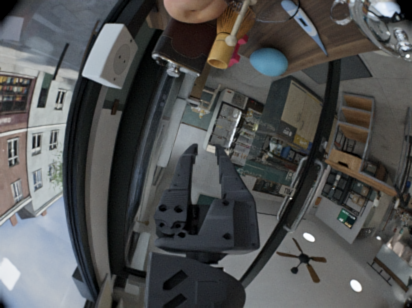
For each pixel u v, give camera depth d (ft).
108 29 0.413
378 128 4.451
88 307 2.509
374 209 9.576
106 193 1.697
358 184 10.300
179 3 0.342
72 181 1.017
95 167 1.255
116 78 0.619
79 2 1.999
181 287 0.205
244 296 0.235
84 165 1.123
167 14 0.659
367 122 3.810
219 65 0.638
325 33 0.394
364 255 7.278
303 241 9.079
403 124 2.370
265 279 5.164
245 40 0.685
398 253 5.742
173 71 0.735
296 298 4.010
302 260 5.440
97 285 1.531
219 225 0.269
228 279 0.240
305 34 0.486
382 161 7.557
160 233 0.286
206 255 0.268
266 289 4.577
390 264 3.839
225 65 0.620
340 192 13.106
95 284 1.454
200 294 0.204
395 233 9.096
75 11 2.481
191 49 0.726
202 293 0.206
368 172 9.931
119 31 0.430
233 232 0.260
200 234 0.260
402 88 1.332
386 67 1.435
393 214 11.124
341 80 3.716
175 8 0.366
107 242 1.981
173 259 0.232
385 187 2.541
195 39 0.710
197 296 0.200
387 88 2.022
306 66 0.765
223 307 0.202
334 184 13.127
